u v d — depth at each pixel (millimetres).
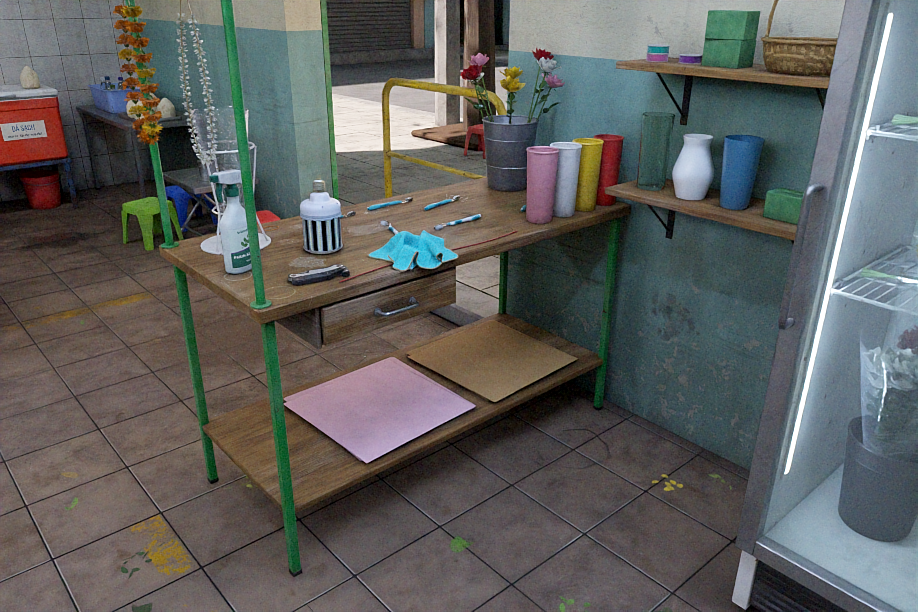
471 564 1992
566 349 2710
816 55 1702
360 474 2002
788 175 2037
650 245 2454
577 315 2798
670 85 2241
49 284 3857
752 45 1906
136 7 1634
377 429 2185
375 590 1904
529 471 2381
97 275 3984
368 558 2011
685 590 1910
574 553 2035
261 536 2089
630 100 2364
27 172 5196
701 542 2078
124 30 1701
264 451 2099
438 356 2625
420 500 2242
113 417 2665
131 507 2202
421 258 1872
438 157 6398
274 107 4198
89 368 3007
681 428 2559
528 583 1930
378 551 2036
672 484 2322
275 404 1729
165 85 5379
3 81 5122
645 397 2647
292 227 2160
